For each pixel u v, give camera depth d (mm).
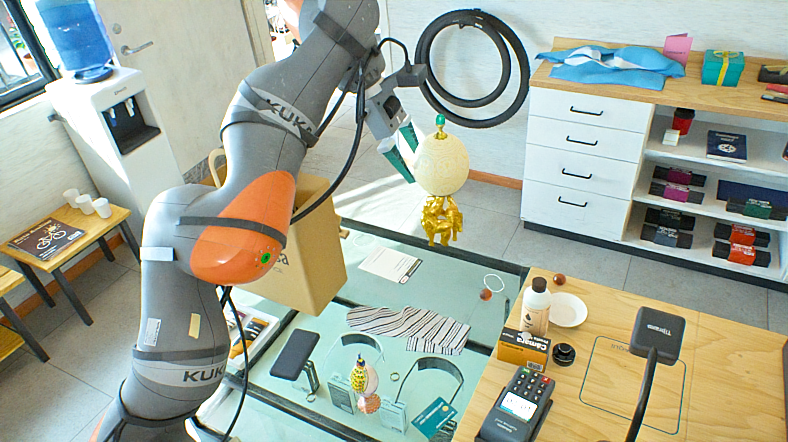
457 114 3160
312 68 798
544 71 2429
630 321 1255
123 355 2459
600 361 1174
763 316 2384
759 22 2215
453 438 1058
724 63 2142
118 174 2658
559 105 2390
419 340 1250
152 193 2803
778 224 2305
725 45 2319
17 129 2476
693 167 2672
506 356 1176
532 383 1092
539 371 1160
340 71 826
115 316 2657
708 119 2507
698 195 2413
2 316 2614
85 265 2936
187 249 742
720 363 1149
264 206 751
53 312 2708
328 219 1268
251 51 3512
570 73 2330
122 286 2825
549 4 2557
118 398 804
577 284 1359
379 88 927
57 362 2453
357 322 1305
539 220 2815
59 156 2679
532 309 1157
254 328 1296
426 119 3284
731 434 1024
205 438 1562
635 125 2284
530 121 2502
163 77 2925
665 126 2505
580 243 2845
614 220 2605
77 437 2145
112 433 775
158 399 774
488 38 2798
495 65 2868
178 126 3094
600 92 2257
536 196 2735
